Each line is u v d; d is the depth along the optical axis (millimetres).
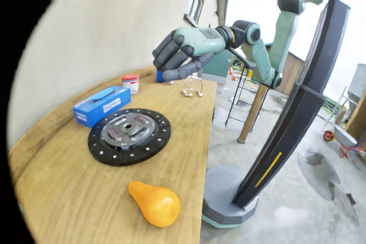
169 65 194
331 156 2511
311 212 1157
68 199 110
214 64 4329
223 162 1554
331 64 307
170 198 170
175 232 173
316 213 1147
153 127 353
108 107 342
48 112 153
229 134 2092
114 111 383
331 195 1433
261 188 681
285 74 7359
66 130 223
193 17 1707
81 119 262
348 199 1393
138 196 168
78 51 211
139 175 239
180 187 252
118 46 443
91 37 241
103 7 197
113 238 116
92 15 174
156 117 408
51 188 90
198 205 230
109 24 297
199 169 307
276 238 877
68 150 185
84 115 253
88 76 325
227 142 1904
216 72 4537
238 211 823
